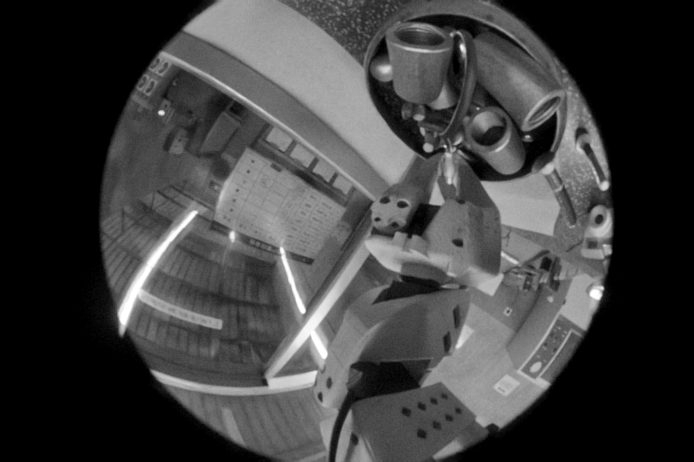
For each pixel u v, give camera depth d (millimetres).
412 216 68
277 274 4850
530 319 582
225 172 4109
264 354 2139
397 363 52
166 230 2377
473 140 70
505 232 359
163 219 2221
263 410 791
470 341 1013
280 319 3562
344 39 94
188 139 1507
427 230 56
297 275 3890
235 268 3933
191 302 1780
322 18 65
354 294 2430
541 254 257
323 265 3312
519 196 134
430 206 70
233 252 4232
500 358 635
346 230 3264
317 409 1338
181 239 2825
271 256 5984
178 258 2290
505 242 432
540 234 149
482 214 53
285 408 1071
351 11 52
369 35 81
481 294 1211
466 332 1105
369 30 74
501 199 190
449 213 55
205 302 2143
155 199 2429
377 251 70
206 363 802
